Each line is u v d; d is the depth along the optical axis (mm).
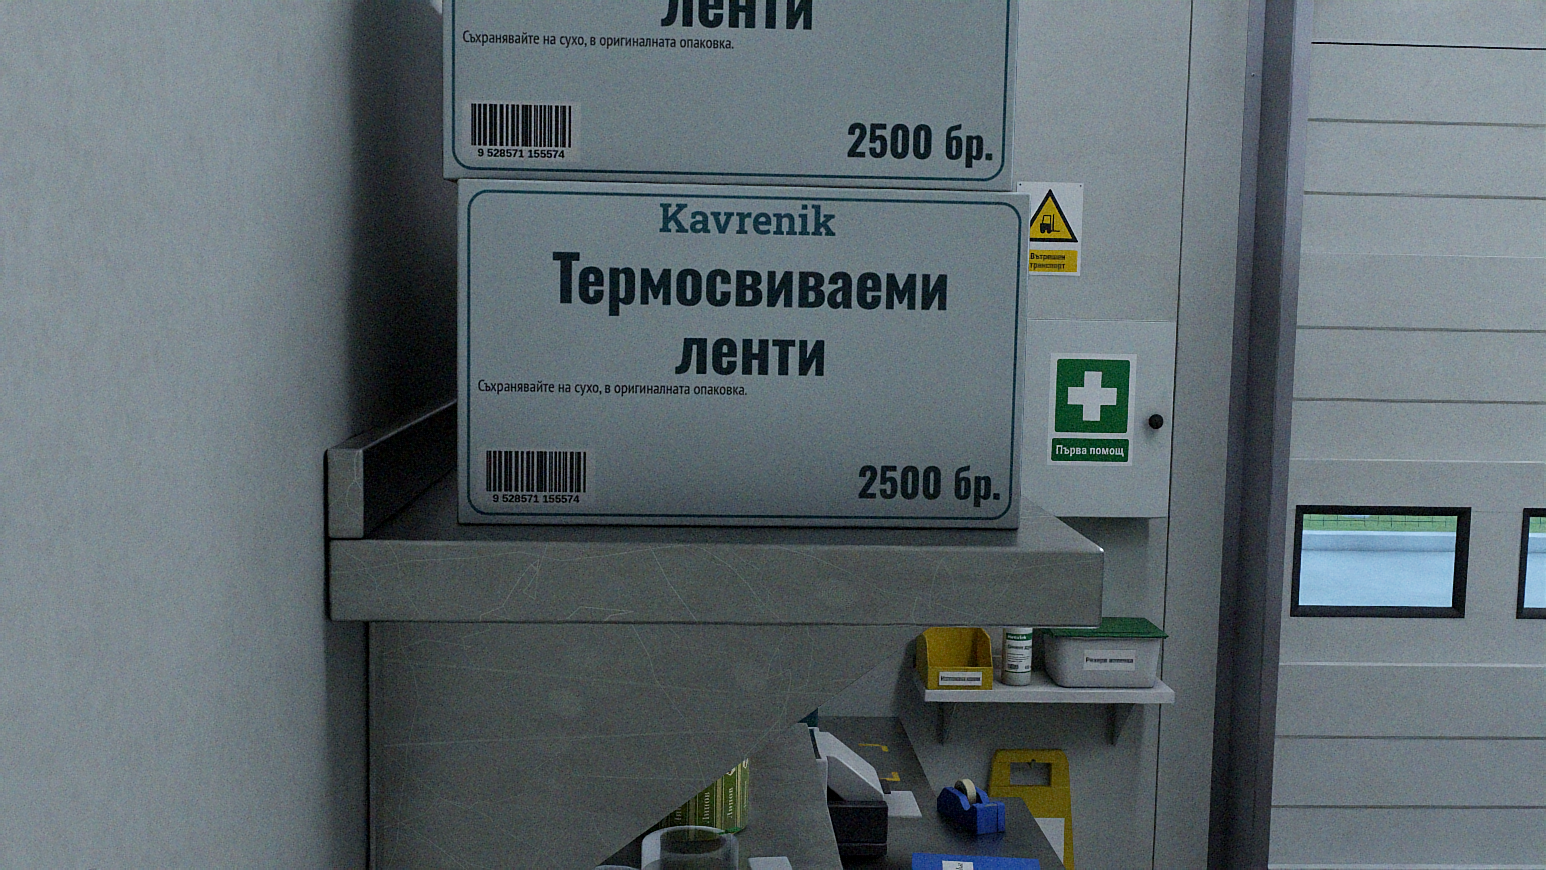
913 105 553
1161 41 3720
